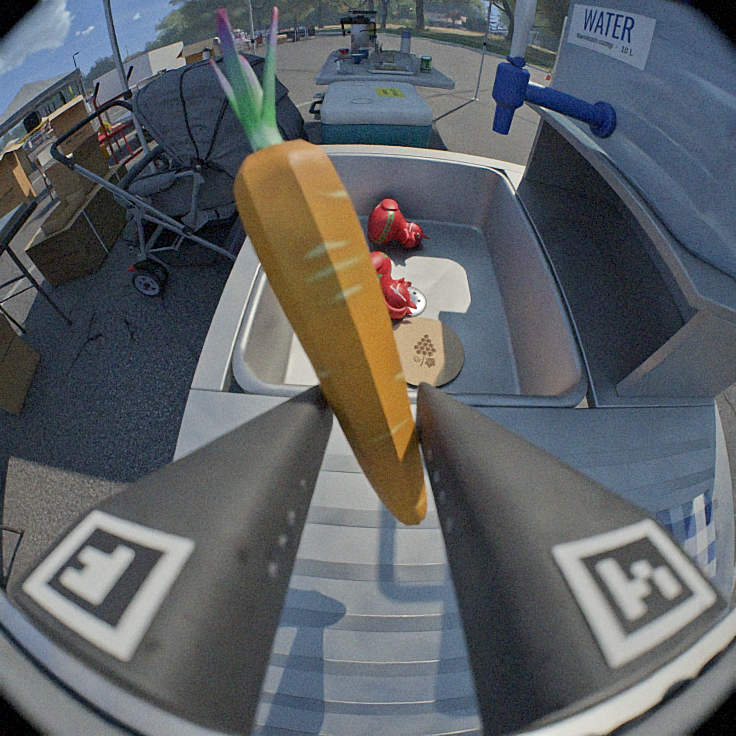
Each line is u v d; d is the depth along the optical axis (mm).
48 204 2352
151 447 1048
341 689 134
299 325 82
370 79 1226
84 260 1443
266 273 79
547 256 321
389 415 91
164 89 596
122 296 1424
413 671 141
